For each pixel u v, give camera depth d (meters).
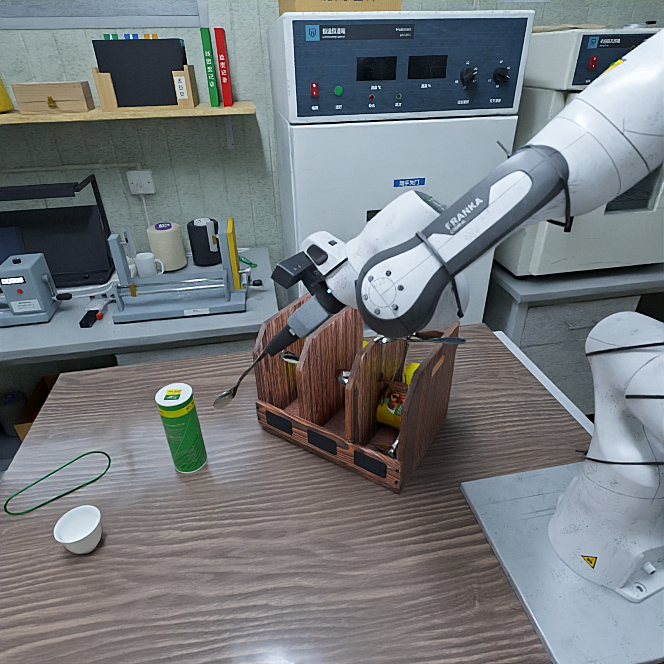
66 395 1.127
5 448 1.804
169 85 1.406
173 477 0.898
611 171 0.439
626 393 0.569
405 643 0.636
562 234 1.440
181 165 1.724
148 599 0.695
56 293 1.468
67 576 0.729
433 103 1.159
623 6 1.727
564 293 1.525
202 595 0.699
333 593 0.697
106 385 1.159
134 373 1.201
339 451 0.878
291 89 1.085
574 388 1.819
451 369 0.940
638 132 0.422
